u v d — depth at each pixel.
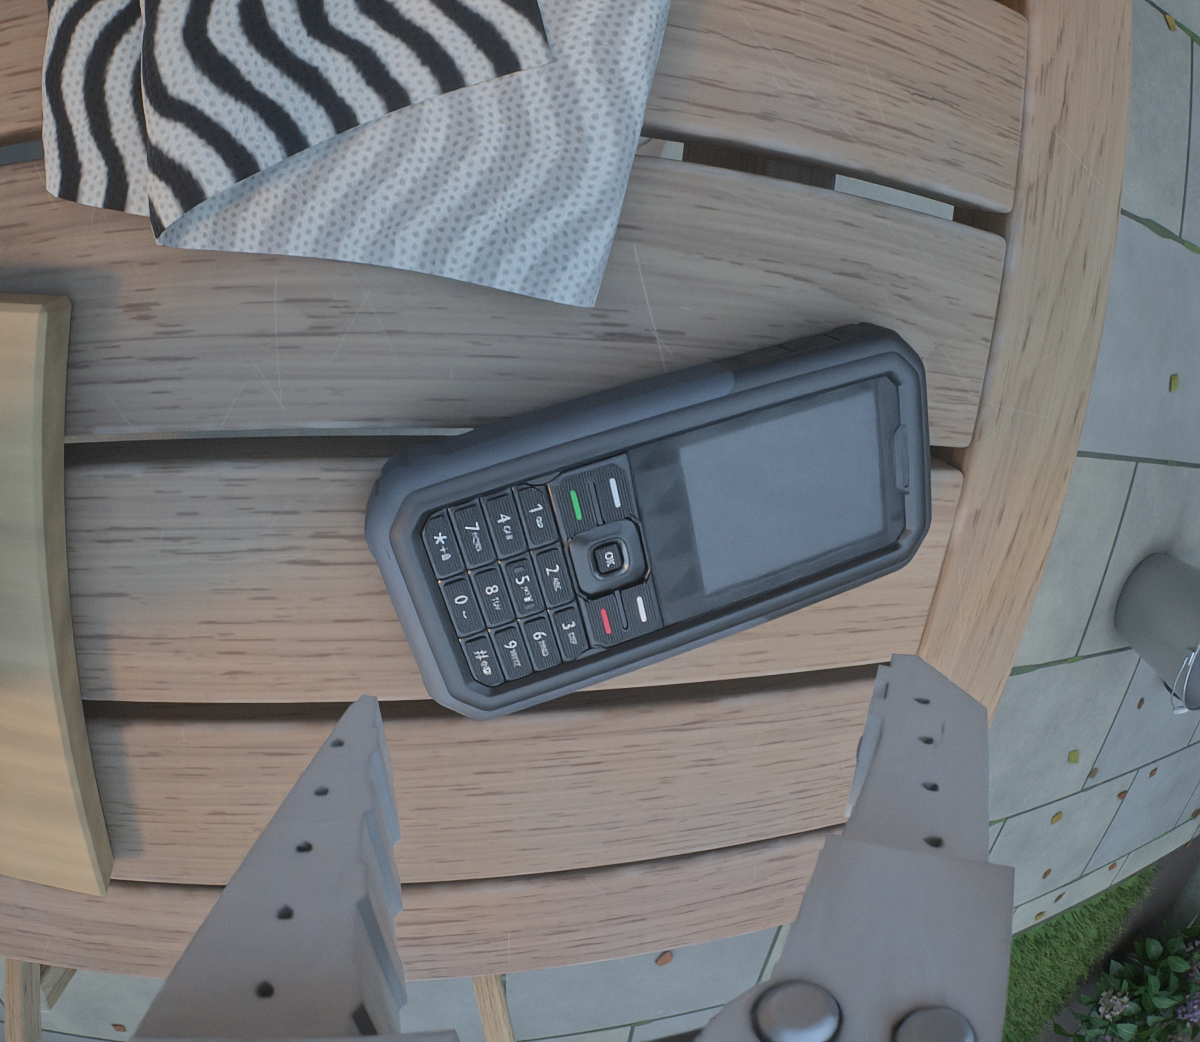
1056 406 0.206
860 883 0.056
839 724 0.228
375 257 0.138
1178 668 1.249
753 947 1.514
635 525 0.162
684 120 0.146
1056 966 2.229
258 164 0.111
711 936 0.254
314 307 0.140
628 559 0.164
